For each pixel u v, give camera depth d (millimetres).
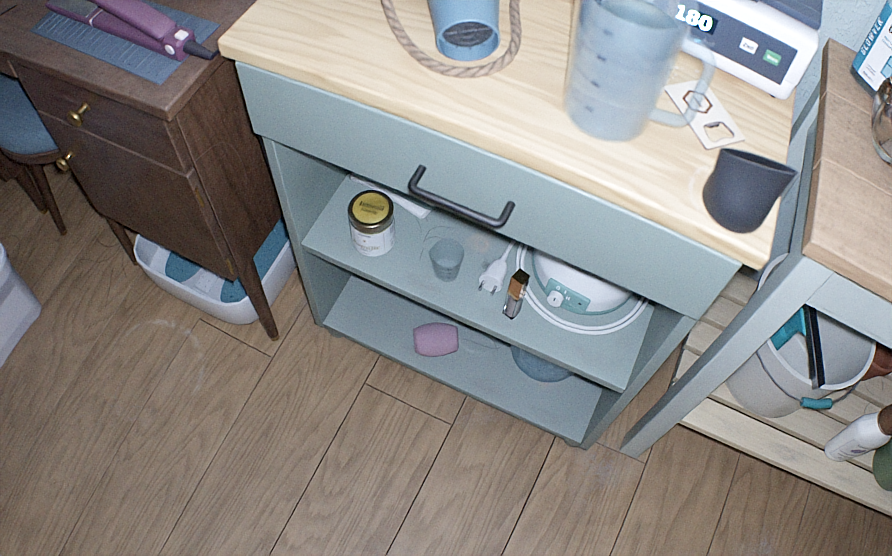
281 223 1479
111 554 1165
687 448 1292
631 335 1000
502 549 1203
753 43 607
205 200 915
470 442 1297
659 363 848
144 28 685
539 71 657
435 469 1272
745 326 770
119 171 947
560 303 971
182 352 1367
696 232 586
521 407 1250
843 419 1055
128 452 1263
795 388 911
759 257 568
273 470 1262
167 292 1384
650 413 1140
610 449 1293
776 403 983
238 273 1103
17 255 1468
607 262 695
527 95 641
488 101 636
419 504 1240
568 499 1247
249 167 989
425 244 1064
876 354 1073
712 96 650
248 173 994
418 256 1054
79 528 1183
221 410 1313
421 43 672
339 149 752
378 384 1348
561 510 1237
